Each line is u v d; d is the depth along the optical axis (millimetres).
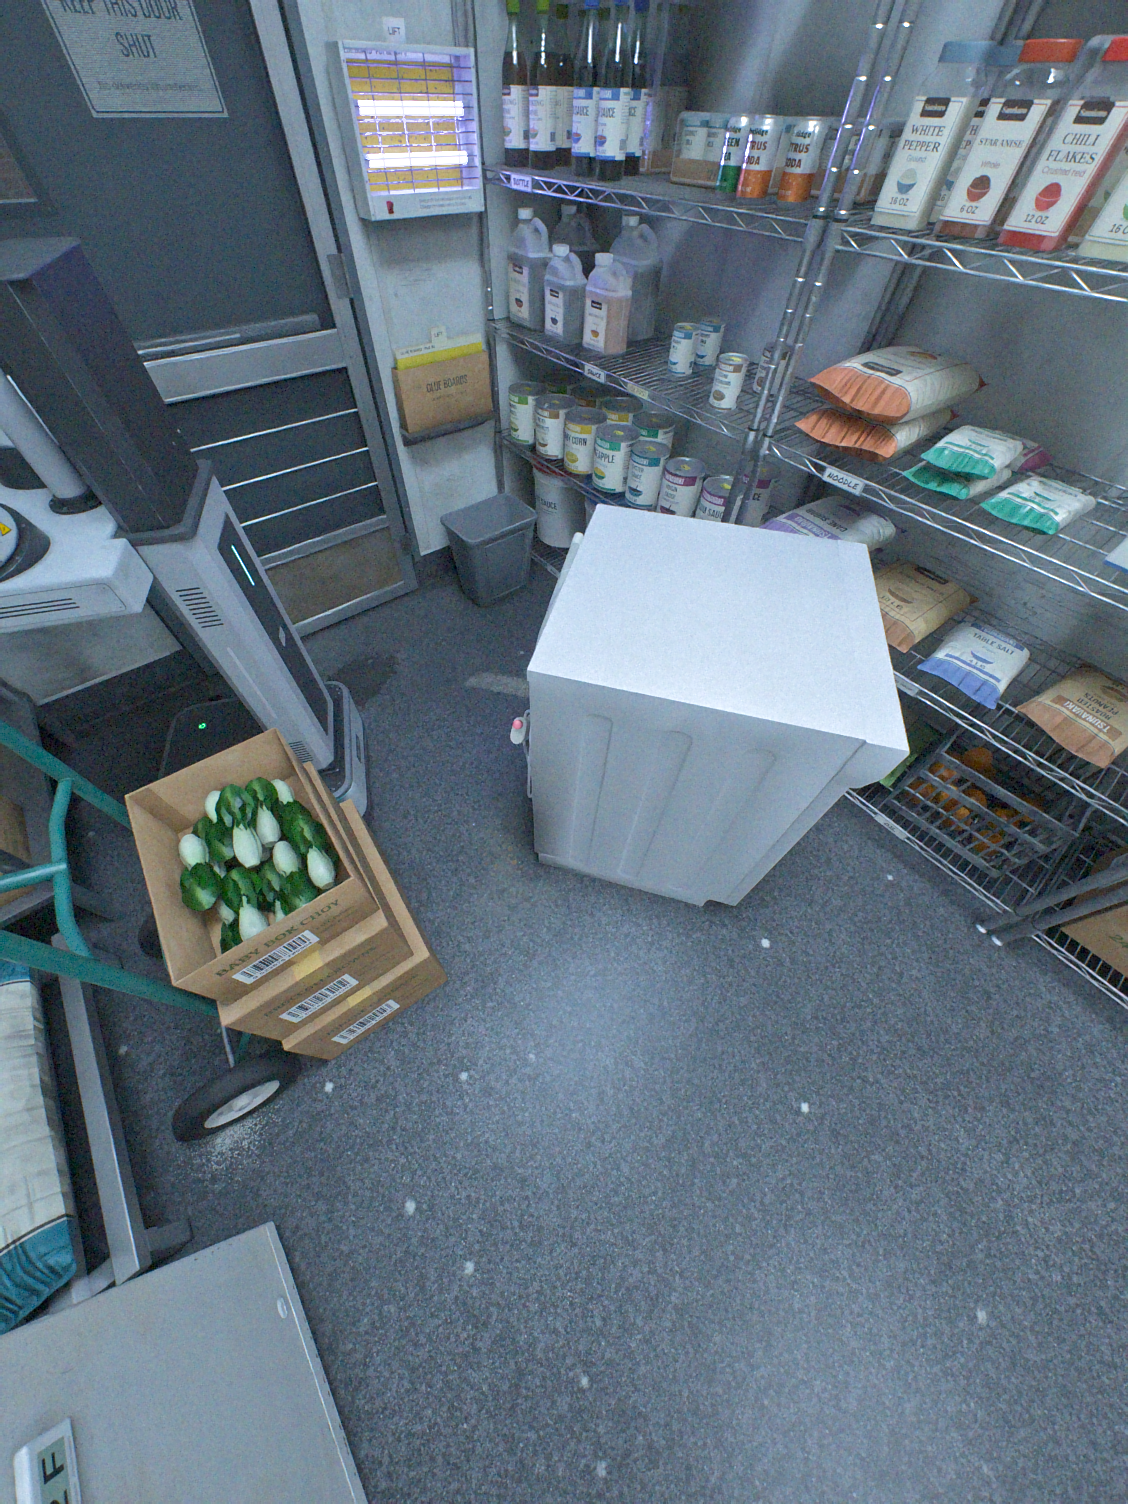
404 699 1985
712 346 1502
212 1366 722
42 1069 1017
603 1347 971
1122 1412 933
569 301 1572
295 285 1532
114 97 1083
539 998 1342
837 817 1693
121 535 845
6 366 664
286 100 1223
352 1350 964
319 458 1879
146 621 1791
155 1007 1314
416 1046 1270
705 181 1244
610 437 1710
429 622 2272
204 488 956
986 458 994
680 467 1582
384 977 1108
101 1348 601
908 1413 929
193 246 1355
